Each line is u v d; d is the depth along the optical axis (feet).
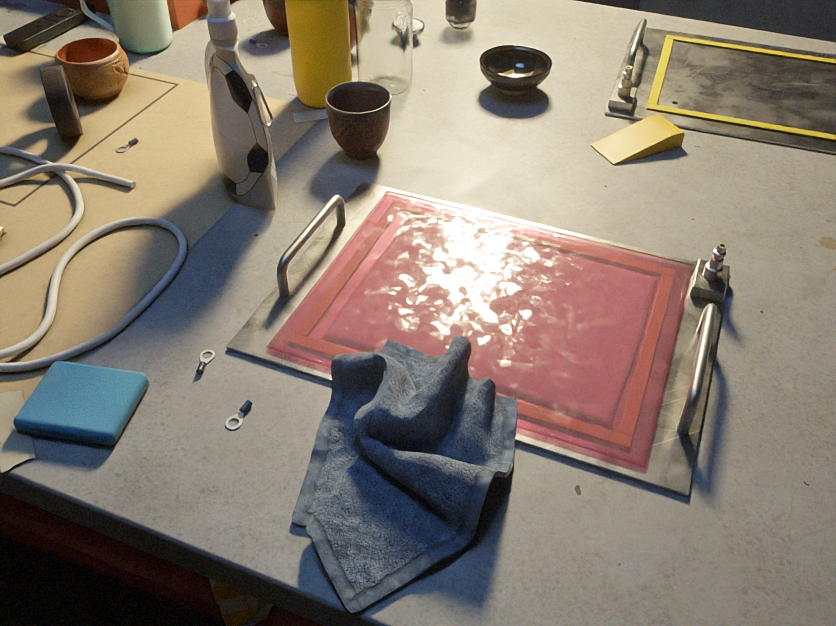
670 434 2.009
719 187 2.850
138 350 2.217
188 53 3.585
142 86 3.343
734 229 2.667
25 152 2.905
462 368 2.035
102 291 2.390
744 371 2.190
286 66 3.503
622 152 2.975
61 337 2.245
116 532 1.884
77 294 2.379
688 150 3.031
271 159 2.504
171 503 1.855
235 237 2.598
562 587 1.715
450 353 1.971
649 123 3.055
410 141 3.052
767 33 3.823
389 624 1.650
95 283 2.417
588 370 2.147
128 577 3.890
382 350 2.160
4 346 2.216
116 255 2.517
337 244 2.557
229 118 2.510
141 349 2.220
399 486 1.847
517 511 1.852
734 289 2.442
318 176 2.867
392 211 2.676
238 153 2.561
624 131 3.053
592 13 3.971
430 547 1.738
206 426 2.023
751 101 3.295
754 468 1.952
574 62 3.567
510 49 3.391
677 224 2.683
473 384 2.070
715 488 1.907
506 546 1.785
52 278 2.393
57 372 2.082
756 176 2.905
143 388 2.074
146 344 2.234
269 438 1.998
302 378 2.148
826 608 1.689
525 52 3.391
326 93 2.849
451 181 2.855
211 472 1.920
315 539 1.714
